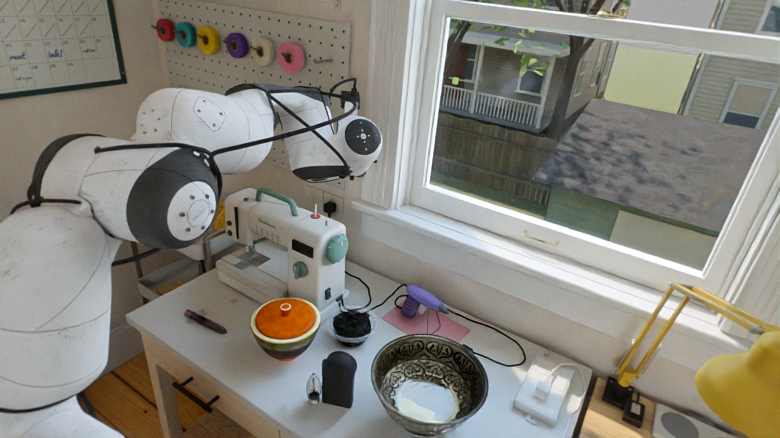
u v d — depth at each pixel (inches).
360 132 32.94
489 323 54.43
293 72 53.34
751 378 24.58
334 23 50.30
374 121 52.31
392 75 48.87
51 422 20.35
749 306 38.54
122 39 64.78
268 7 55.53
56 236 17.42
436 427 35.06
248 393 41.43
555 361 48.44
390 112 50.72
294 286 48.98
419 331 50.60
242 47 57.00
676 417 43.27
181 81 68.00
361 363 45.81
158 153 19.89
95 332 19.24
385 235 57.38
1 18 52.74
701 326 40.60
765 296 37.54
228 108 23.73
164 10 64.49
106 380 77.21
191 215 19.46
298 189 63.96
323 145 33.08
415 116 51.97
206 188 20.19
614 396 45.04
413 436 39.01
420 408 39.31
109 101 65.87
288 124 33.69
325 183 59.55
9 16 53.28
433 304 48.63
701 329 40.24
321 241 45.27
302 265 46.53
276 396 41.41
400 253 58.04
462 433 39.69
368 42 49.87
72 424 20.50
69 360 18.49
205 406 43.42
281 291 49.95
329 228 46.69
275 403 40.74
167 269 73.65
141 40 67.02
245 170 26.45
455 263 53.13
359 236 60.84
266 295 50.92
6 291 16.98
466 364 41.64
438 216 55.11
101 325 19.54
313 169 33.43
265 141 22.12
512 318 52.44
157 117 21.26
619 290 44.65
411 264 57.71
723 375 25.61
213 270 57.34
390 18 46.65
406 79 48.66
